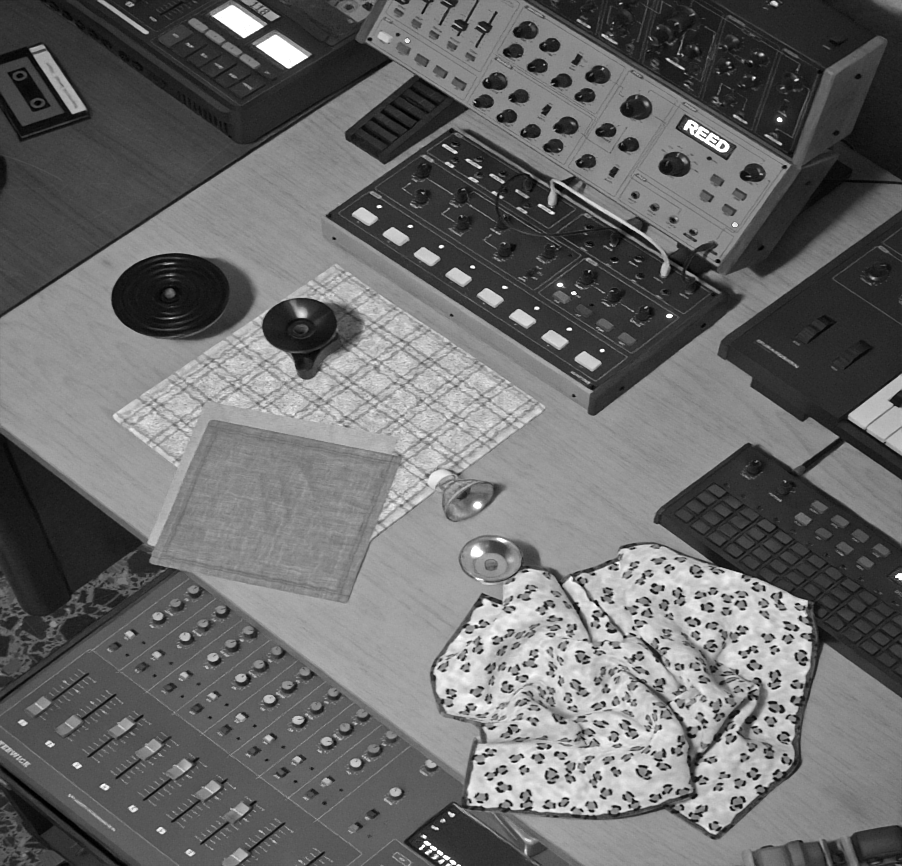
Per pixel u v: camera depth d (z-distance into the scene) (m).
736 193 2.030
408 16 2.162
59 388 2.125
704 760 1.926
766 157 2.004
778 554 2.008
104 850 2.230
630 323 2.112
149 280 2.106
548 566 2.033
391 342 2.144
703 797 1.921
